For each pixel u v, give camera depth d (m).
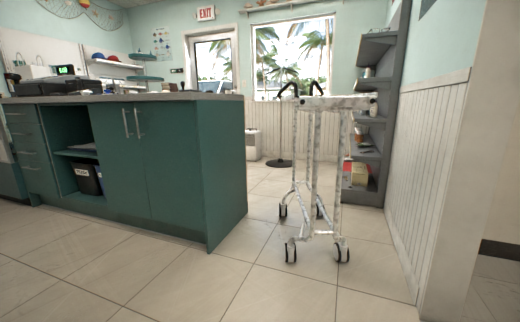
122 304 1.014
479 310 0.965
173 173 1.287
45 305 1.015
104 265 1.263
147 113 1.248
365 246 1.400
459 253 0.811
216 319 0.939
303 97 0.862
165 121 1.216
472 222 0.773
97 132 1.437
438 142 0.893
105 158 1.471
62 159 1.784
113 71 3.869
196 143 1.177
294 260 1.226
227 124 1.421
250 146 3.381
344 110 0.915
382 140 1.904
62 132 1.770
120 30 3.981
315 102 0.866
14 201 2.112
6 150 1.833
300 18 3.119
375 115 1.864
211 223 1.334
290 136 3.531
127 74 4.115
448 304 0.868
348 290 1.076
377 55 2.273
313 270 1.206
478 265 1.227
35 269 1.239
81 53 3.382
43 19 2.986
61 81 1.708
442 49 0.929
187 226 1.350
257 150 3.398
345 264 1.247
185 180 1.267
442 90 0.898
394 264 1.243
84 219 1.776
